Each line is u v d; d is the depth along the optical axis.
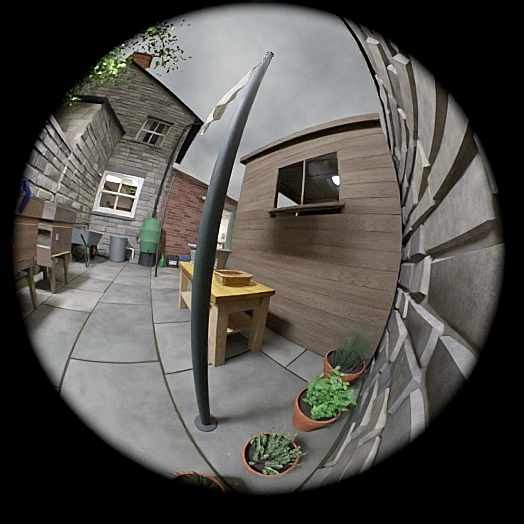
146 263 2.471
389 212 0.612
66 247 0.572
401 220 0.552
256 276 1.424
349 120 0.707
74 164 0.654
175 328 0.896
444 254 0.143
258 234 1.483
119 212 2.305
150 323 0.830
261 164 1.612
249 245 1.570
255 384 0.537
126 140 1.901
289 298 1.100
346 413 0.281
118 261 2.071
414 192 0.339
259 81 0.266
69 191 0.762
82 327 0.365
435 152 0.105
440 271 0.142
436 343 0.079
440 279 0.139
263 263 1.375
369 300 0.656
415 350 0.160
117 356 0.381
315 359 0.770
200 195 3.697
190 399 0.352
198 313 0.244
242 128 0.264
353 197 0.799
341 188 0.868
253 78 0.257
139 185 2.521
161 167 2.789
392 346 0.320
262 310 0.842
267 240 1.374
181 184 3.267
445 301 0.103
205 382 0.250
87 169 1.058
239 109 0.253
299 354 0.841
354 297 0.732
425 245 0.248
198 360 0.242
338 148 0.875
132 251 2.543
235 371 0.620
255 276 1.435
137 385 0.294
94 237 1.373
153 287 1.557
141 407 0.197
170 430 0.159
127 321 0.715
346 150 0.822
